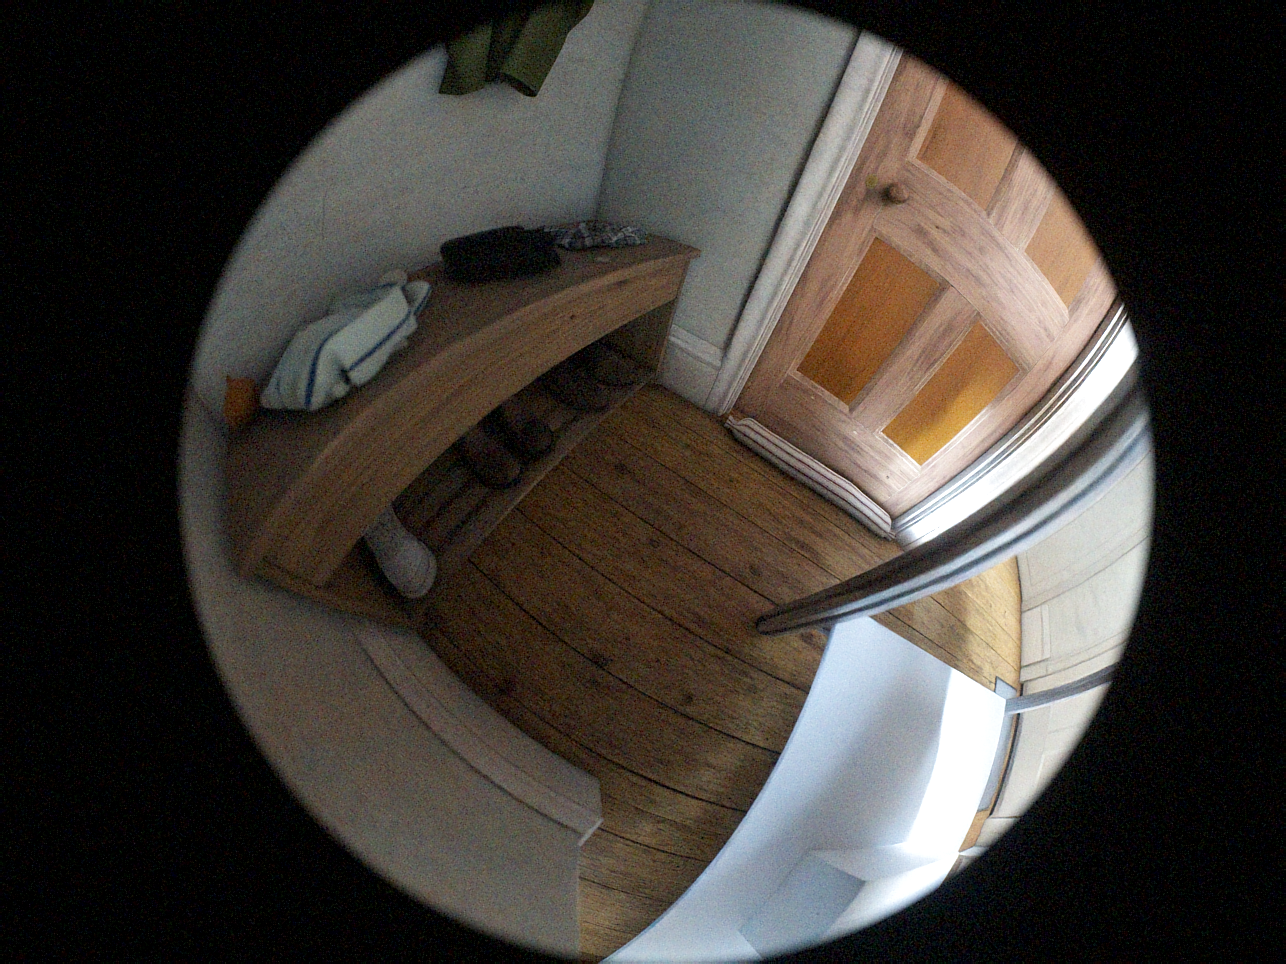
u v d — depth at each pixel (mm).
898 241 397
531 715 438
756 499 836
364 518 250
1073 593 490
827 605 424
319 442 156
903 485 809
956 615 765
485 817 143
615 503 734
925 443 686
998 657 677
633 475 788
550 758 371
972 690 374
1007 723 457
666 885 232
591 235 437
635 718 483
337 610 257
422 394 266
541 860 117
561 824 205
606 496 739
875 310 555
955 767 251
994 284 297
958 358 482
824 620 449
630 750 441
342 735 93
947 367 518
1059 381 269
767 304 645
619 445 829
